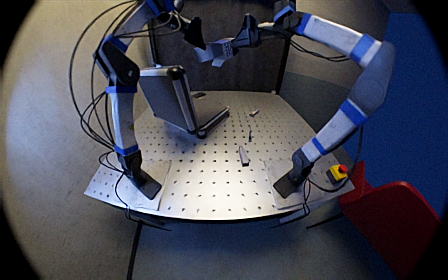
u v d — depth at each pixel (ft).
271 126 2.248
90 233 1.037
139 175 1.059
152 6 0.543
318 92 4.291
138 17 0.529
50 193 0.551
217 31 2.469
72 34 0.614
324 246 2.156
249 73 3.356
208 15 2.162
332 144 0.704
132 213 1.742
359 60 0.349
